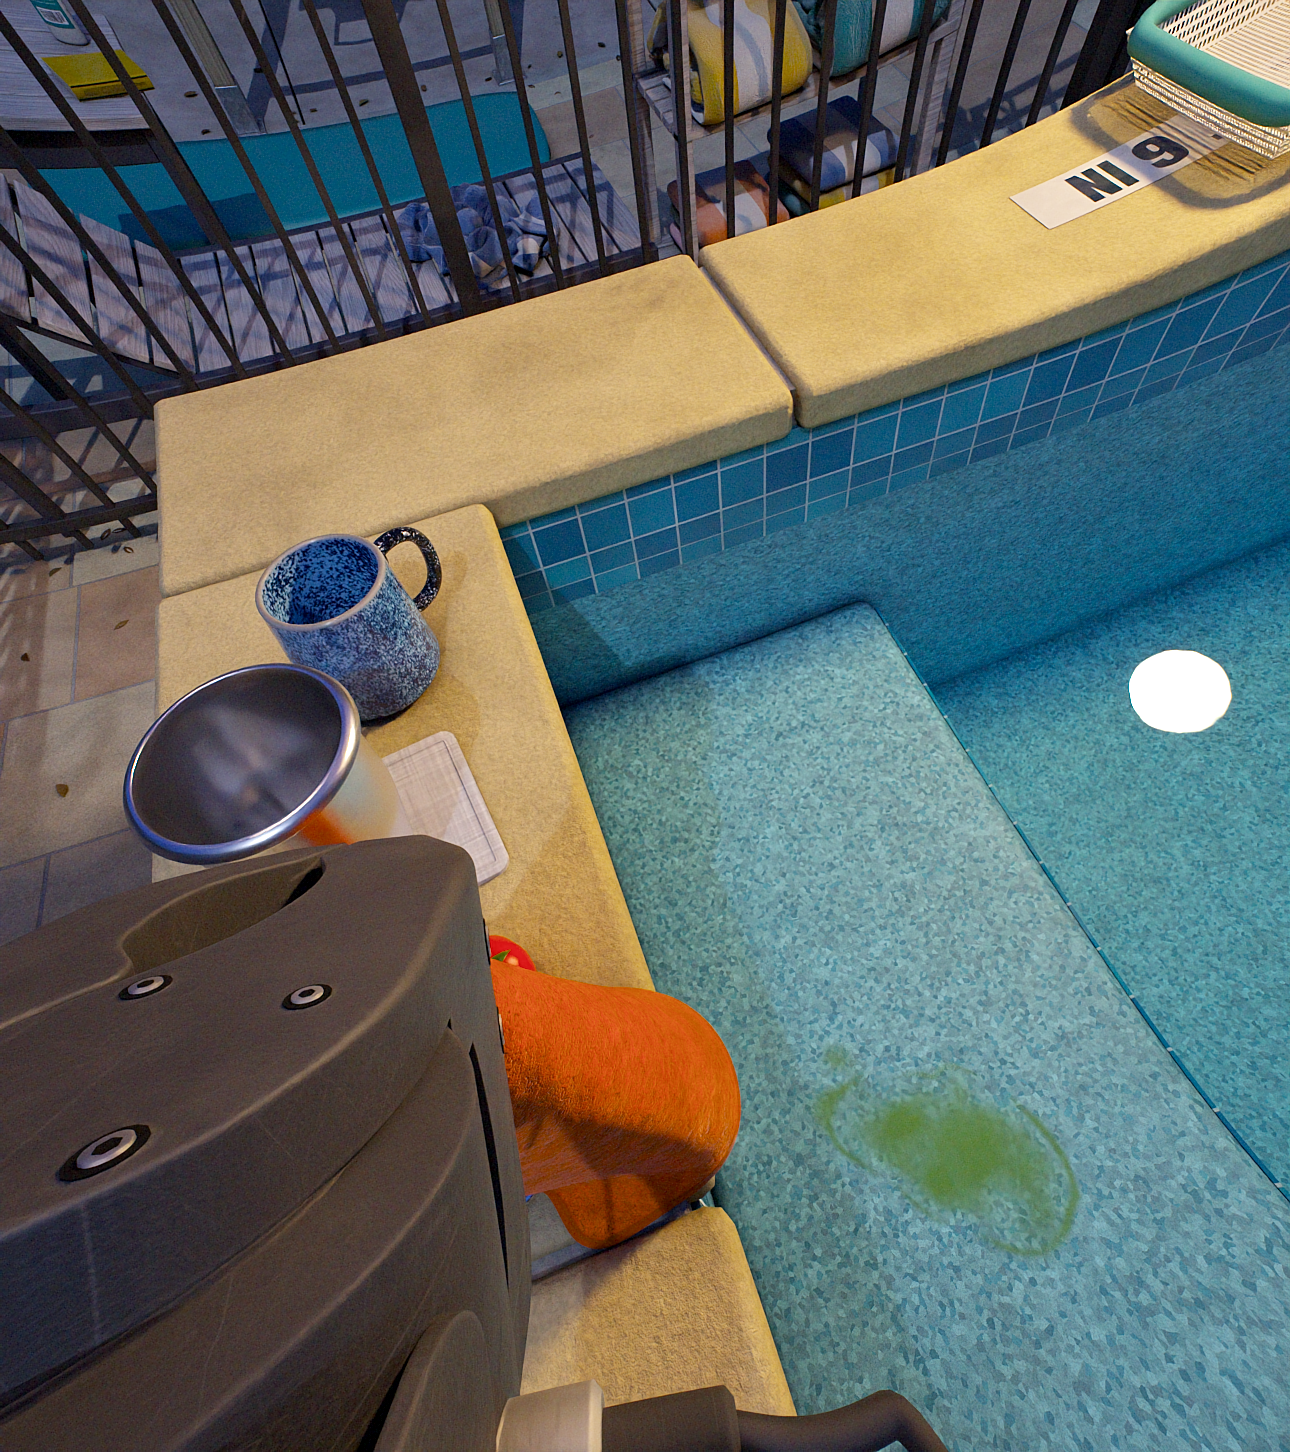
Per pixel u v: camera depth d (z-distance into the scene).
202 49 3.278
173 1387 0.067
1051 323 0.807
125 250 2.245
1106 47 2.030
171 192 3.119
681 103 1.777
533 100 3.416
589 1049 0.285
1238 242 0.821
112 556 2.173
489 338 0.876
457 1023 0.113
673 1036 0.370
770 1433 0.094
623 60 1.697
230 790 0.465
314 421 0.827
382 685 0.580
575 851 0.534
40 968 0.110
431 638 0.614
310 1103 0.080
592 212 1.869
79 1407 0.068
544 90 3.449
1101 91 0.968
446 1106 0.093
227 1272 0.075
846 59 1.878
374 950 0.103
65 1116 0.078
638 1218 0.421
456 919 0.118
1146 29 0.905
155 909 0.126
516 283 1.930
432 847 0.151
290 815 0.373
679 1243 0.410
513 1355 0.102
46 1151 0.074
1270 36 0.941
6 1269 0.067
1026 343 0.815
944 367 0.804
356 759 0.410
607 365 0.827
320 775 0.501
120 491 2.318
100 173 3.177
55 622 2.056
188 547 0.741
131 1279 0.070
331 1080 0.082
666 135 3.153
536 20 3.765
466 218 2.141
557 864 0.530
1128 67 2.860
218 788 0.456
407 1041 0.094
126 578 2.122
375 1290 0.073
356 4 3.942
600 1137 0.315
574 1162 0.320
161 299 2.181
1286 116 0.802
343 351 2.086
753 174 2.219
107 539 2.211
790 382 0.795
